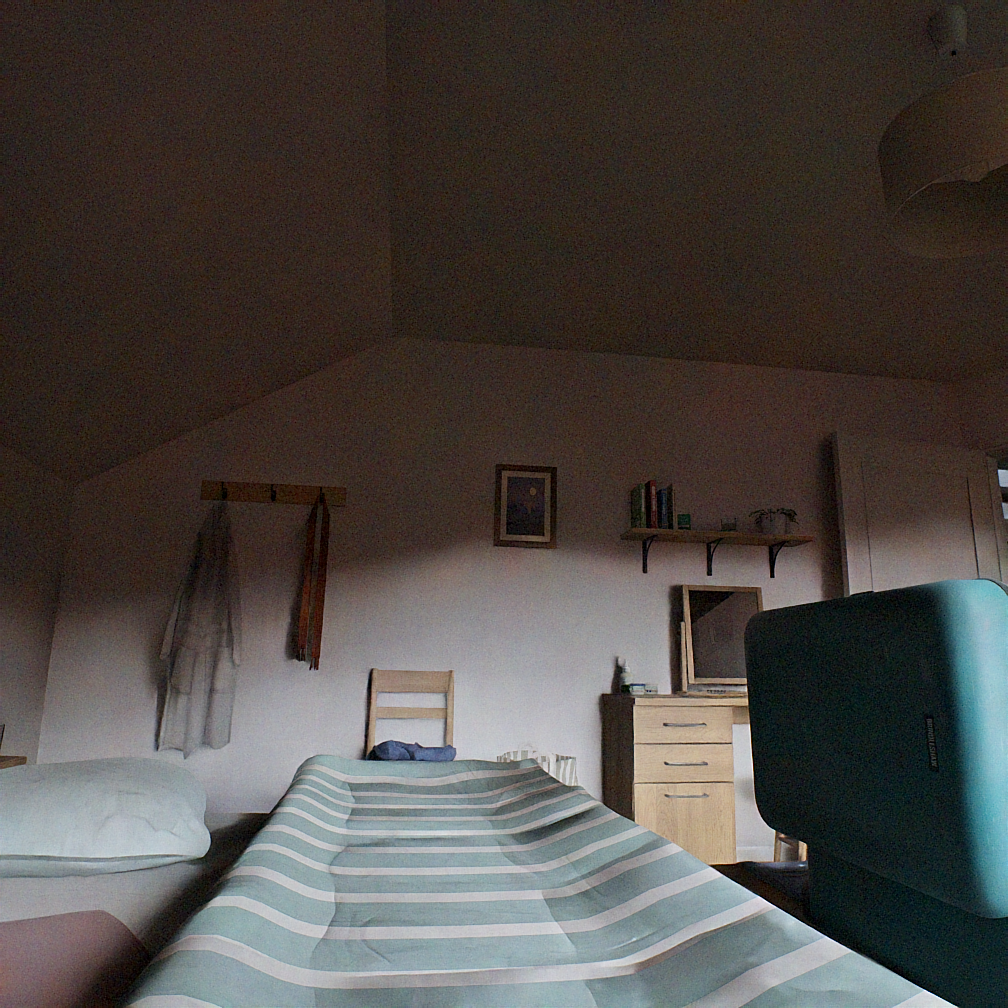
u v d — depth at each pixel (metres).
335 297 2.990
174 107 1.735
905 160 1.616
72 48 1.463
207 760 3.111
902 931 0.890
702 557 3.600
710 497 3.674
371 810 1.383
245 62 1.725
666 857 0.897
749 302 3.213
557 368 3.719
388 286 3.140
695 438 3.734
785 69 1.944
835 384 3.912
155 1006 0.495
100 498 3.289
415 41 1.891
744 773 3.396
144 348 2.600
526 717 3.325
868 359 3.752
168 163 1.886
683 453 3.707
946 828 0.727
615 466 3.644
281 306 2.834
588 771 3.308
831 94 2.023
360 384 3.566
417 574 3.402
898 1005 0.479
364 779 1.657
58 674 3.106
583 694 3.380
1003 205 1.780
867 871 0.969
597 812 1.196
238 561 3.310
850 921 0.997
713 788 2.885
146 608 3.213
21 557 2.842
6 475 2.704
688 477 3.682
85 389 2.633
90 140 1.692
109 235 2.007
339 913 0.793
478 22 1.829
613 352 3.761
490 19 1.819
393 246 2.850
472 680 3.330
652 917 0.742
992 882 0.674
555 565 3.496
